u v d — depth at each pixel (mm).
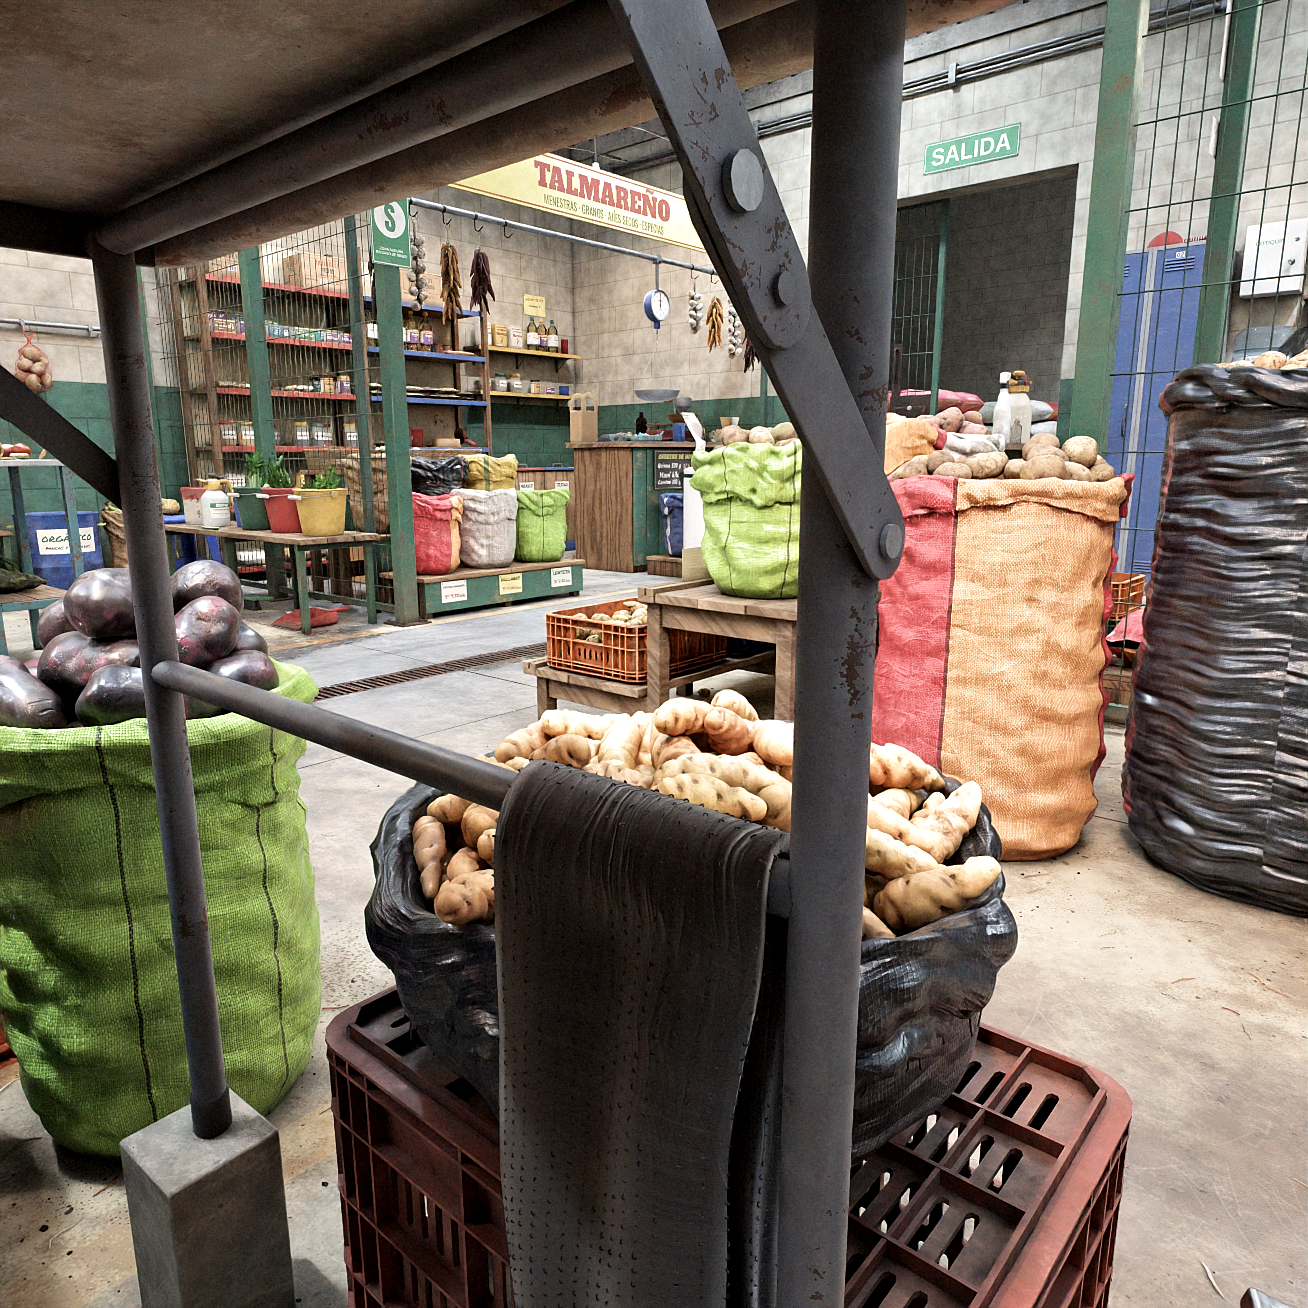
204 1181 749
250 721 939
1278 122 4715
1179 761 1596
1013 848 1723
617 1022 398
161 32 379
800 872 327
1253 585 1471
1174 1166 1003
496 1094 557
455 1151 626
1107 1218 626
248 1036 1011
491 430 7622
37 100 450
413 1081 673
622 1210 394
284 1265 819
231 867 977
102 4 356
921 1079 536
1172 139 5024
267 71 418
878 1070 471
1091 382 2448
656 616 2210
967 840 620
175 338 5678
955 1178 571
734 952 341
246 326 4830
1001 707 1656
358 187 528
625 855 373
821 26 274
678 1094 366
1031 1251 528
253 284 4777
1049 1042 1216
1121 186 2332
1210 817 1554
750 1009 344
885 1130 524
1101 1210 613
